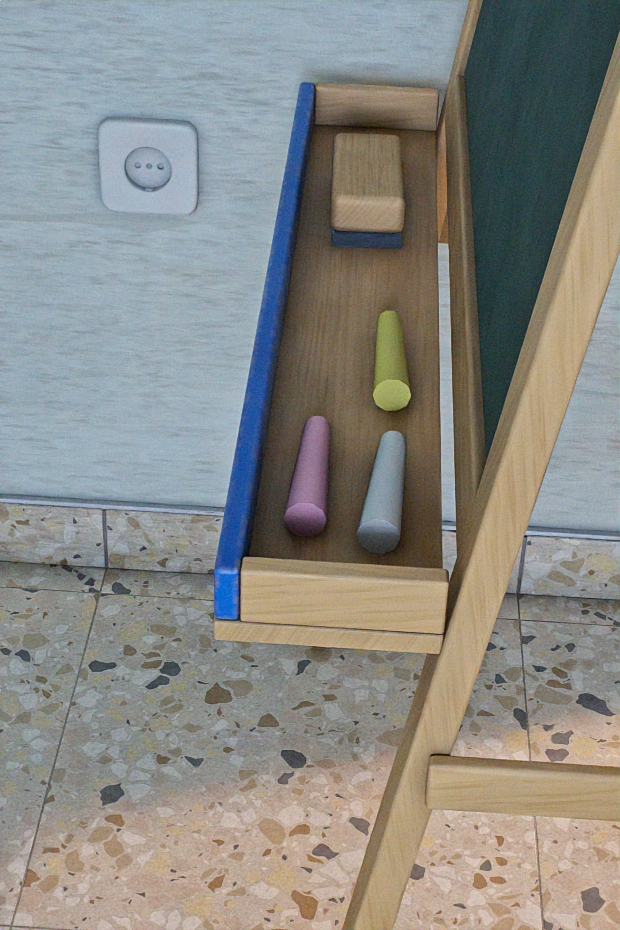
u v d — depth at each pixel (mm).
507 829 1306
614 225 610
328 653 1478
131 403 1477
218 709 1411
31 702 1411
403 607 722
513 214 810
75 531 1548
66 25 1281
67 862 1262
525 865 1275
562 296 628
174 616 1514
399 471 809
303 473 799
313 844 1286
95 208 1369
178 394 1468
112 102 1315
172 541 1548
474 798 769
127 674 1445
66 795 1321
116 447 1505
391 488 791
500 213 855
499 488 680
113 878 1250
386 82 1291
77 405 1481
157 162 1339
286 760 1362
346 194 1033
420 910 1234
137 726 1391
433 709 752
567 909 1240
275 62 1288
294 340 947
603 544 1520
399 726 1401
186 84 1302
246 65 1290
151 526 1539
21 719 1393
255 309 1414
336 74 1290
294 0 1259
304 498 780
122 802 1317
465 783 764
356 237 1046
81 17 1276
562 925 1227
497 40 1010
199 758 1361
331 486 824
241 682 1441
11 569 1565
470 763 761
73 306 1423
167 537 1545
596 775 758
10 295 1421
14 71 1305
